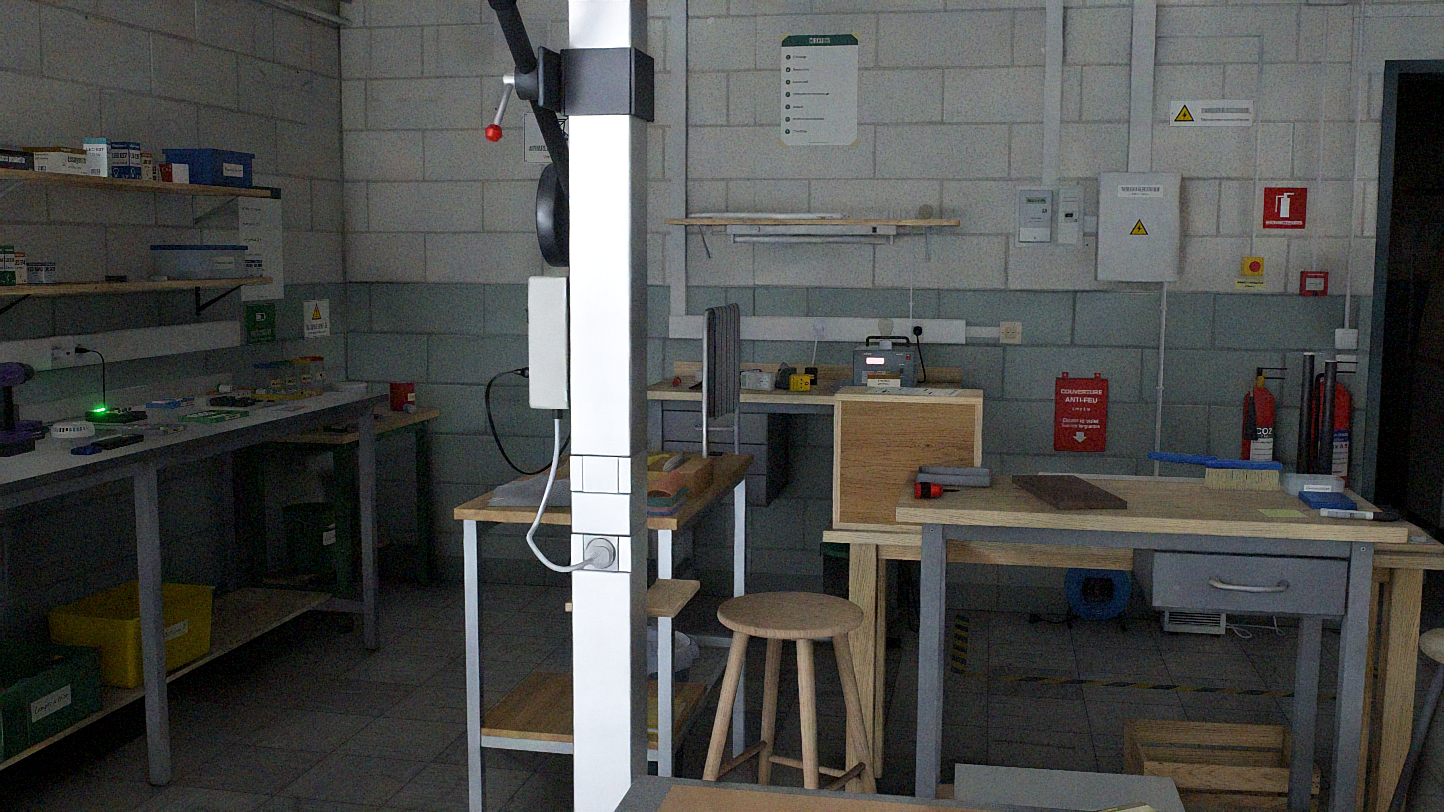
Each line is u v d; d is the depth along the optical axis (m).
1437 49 4.653
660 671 2.778
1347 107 4.733
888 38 5.016
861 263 5.129
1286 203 4.805
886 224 4.836
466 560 2.835
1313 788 3.020
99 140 3.753
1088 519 2.531
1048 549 2.998
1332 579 2.485
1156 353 4.954
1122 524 2.520
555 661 4.512
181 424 3.619
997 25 4.935
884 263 5.112
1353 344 4.786
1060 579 5.114
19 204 3.651
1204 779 3.053
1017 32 4.924
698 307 5.271
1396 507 7.358
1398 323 8.210
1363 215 4.766
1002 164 4.988
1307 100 4.756
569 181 1.613
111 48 4.018
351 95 5.453
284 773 3.516
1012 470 5.103
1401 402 7.513
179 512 4.440
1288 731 3.263
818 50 5.069
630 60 1.576
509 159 5.353
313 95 5.238
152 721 3.394
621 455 1.638
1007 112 4.963
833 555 4.845
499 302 5.427
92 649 3.407
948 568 5.193
